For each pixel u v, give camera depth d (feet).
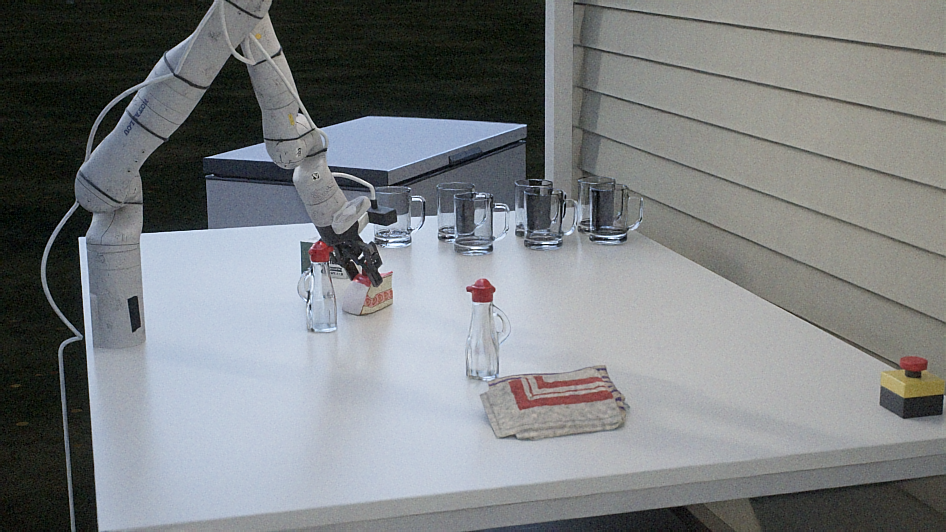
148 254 10.803
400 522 6.277
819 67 9.400
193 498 6.224
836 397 7.479
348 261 9.199
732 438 6.899
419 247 10.975
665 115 11.715
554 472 6.489
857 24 8.929
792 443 6.828
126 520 5.999
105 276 8.321
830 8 9.223
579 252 10.775
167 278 10.071
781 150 9.979
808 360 8.108
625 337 8.577
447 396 7.535
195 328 8.827
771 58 9.984
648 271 10.180
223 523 6.028
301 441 6.897
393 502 6.212
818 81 9.407
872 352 9.096
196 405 7.421
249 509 6.103
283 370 7.990
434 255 10.710
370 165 13.563
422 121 16.475
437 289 9.722
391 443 6.863
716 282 9.860
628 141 12.378
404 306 9.299
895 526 8.950
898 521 8.922
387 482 6.387
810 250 9.665
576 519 10.653
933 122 8.311
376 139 15.137
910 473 6.930
